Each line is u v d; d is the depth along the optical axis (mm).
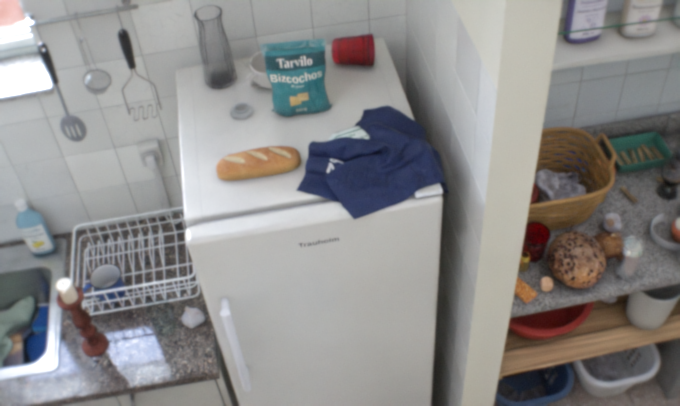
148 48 2035
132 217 2469
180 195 2441
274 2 2010
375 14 2096
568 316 2652
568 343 2586
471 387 2224
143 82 2109
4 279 2367
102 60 2033
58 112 2123
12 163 2218
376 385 2232
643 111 2562
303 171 1774
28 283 2397
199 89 1987
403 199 1703
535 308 2193
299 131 1863
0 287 2386
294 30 2085
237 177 1752
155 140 2242
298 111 1885
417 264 1857
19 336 2275
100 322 2210
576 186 2417
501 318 1988
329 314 1936
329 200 1733
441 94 1871
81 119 2156
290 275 1796
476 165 1667
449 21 1674
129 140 2244
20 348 2264
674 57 2410
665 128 2598
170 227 2441
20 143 2172
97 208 2412
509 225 1719
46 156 2225
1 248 2408
